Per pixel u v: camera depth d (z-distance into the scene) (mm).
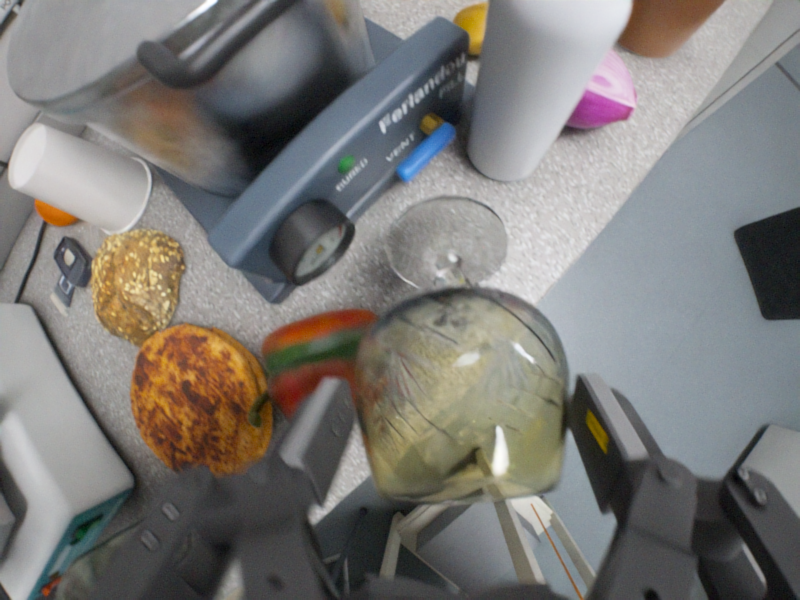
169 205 289
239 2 100
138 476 280
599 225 252
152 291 262
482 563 860
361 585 1133
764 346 1027
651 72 252
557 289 1124
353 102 176
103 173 238
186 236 285
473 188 263
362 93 176
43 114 254
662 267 1089
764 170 1053
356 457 261
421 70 174
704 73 247
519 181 260
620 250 1108
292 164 177
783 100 1046
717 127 1082
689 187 1089
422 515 982
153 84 110
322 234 186
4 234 295
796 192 1030
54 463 205
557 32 106
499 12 115
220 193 244
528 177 259
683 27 203
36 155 189
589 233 253
